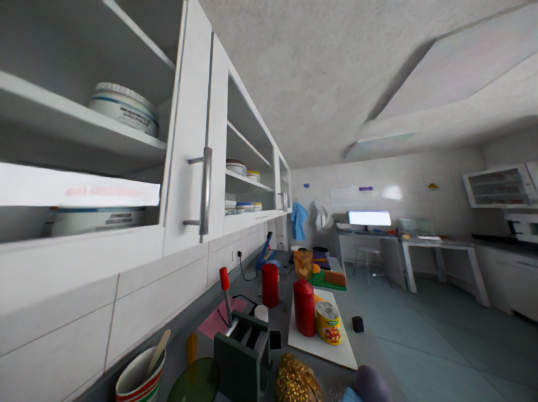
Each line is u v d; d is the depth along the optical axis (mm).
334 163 2314
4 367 191
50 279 78
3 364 190
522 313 1055
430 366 778
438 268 1629
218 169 236
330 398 271
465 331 987
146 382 251
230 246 738
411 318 1106
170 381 302
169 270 418
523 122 1208
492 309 1186
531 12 495
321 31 553
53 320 229
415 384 702
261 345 300
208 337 402
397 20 524
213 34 257
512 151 1416
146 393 251
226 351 294
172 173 154
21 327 204
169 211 147
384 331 997
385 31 557
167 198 148
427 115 1091
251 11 493
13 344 197
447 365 782
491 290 1232
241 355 278
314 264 790
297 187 2604
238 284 673
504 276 1137
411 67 705
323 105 964
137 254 118
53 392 223
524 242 1112
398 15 510
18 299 69
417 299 1324
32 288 73
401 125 1225
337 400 268
